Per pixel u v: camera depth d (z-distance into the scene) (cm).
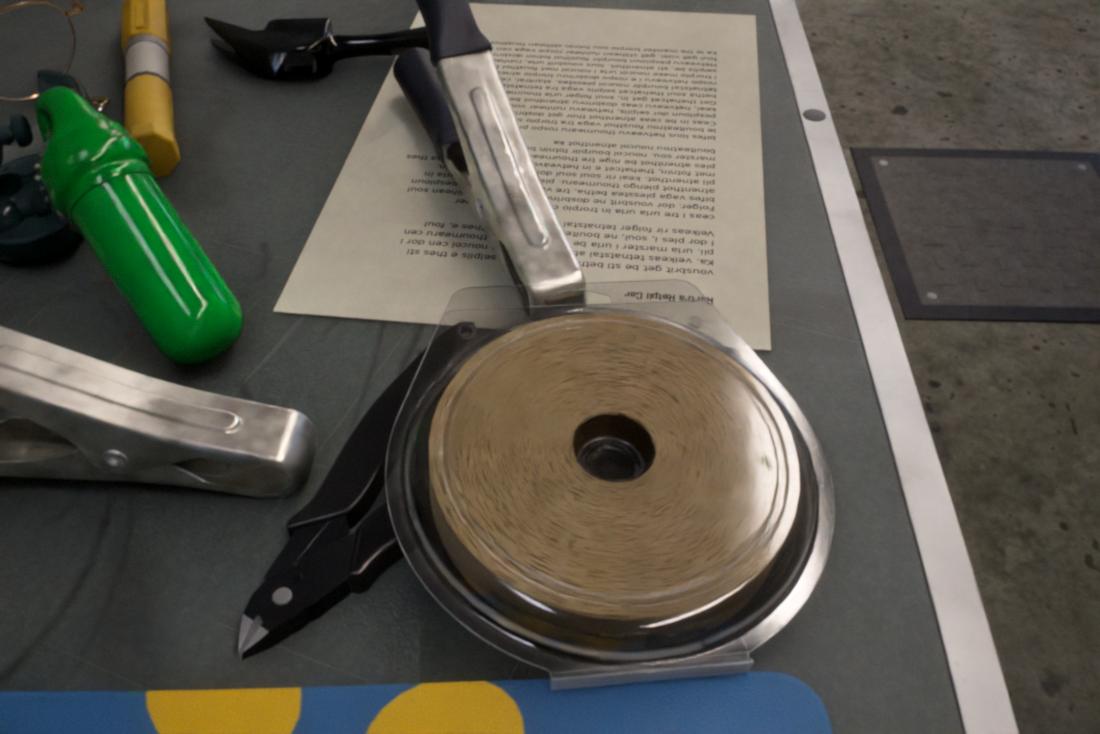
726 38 46.3
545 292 31.1
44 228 34.5
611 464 28.3
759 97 42.7
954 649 23.9
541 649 22.9
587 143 40.2
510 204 32.5
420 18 48.4
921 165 194.9
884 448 28.6
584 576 23.3
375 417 28.7
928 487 27.5
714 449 26.1
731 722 22.4
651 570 23.5
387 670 23.9
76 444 26.1
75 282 34.6
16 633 24.7
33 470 27.3
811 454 28.5
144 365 31.6
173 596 25.5
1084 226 180.3
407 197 37.7
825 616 24.8
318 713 22.7
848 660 23.9
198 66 45.6
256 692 23.1
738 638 24.4
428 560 24.2
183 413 26.4
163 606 25.3
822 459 28.3
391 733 22.3
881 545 26.2
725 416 26.8
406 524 26.0
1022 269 171.8
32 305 33.8
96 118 30.7
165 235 30.1
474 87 33.9
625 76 44.0
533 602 22.7
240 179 39.0
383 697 22.9
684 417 26.7
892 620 24.6
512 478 25.0
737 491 25.2
